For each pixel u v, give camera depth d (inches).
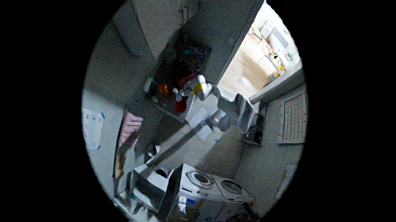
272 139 41.48
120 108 23.75
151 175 39.23
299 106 20.59
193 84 23.81
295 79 21.96
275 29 81.94
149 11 9.28
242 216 25.25
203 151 70.43
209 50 47.81
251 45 105.20
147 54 18.61
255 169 46.45
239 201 28.83
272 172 29.14
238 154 71.49
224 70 59.64
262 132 55.75
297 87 23.04
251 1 12.63
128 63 20.96
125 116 25.41
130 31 11.23
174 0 12.63
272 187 22.51
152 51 17.46
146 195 34.91
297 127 20.17
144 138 51.30
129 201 23.30
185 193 29.57
